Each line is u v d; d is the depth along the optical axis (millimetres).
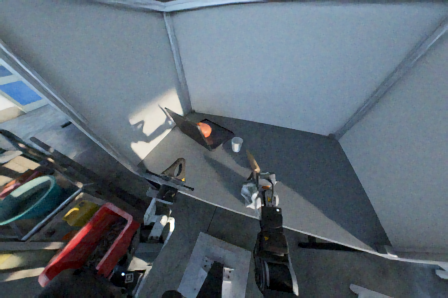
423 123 403
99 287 114
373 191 542
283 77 734
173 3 587
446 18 355
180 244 1021
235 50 708
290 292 207
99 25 407
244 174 697
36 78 291
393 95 531
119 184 1459
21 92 3215
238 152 819
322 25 503
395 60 492
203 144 786
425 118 400
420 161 393
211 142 888
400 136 474
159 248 264
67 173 1592
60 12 312
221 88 941
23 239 586
